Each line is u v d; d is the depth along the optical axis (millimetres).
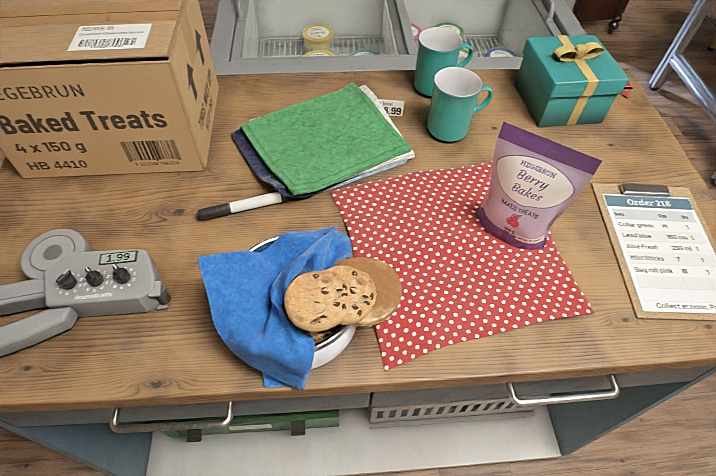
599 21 2820
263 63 1023
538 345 616
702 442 1408
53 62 671
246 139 809
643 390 928
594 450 1391
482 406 1261
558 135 856
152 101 659
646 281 672
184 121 692
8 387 562
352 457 1272
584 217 745
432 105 796
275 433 1302
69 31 634
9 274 654
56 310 586
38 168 742
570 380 729
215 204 738
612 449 1393
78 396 560
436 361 600
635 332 630
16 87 621
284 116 817
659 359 608
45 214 718
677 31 2793
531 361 603
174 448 1270
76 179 761
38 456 1334
